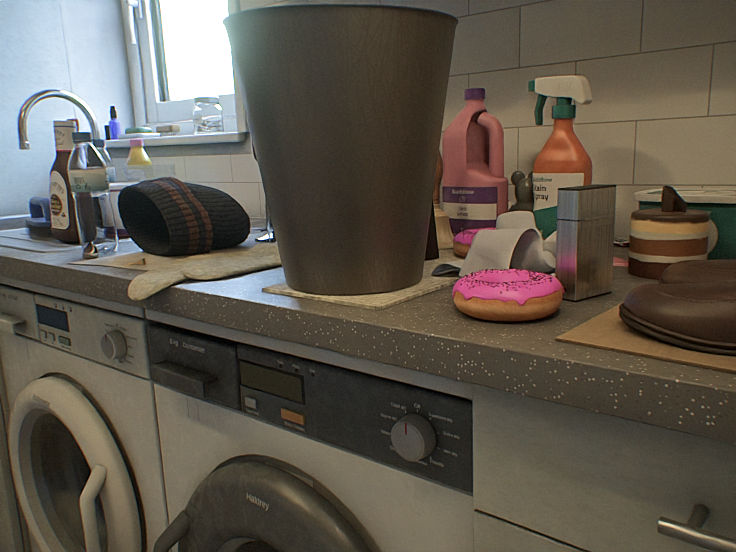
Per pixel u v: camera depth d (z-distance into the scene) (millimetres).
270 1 1434
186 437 977
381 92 648
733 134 916
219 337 908
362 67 636
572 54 1037
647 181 1000
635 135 999
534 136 1102
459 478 652
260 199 1578
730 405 416
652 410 448
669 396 439
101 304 1065
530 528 578
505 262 694
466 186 1025
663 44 951
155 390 1010
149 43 2094
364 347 612
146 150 1863
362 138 654
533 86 961
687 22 927
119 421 1105
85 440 1103
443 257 917
